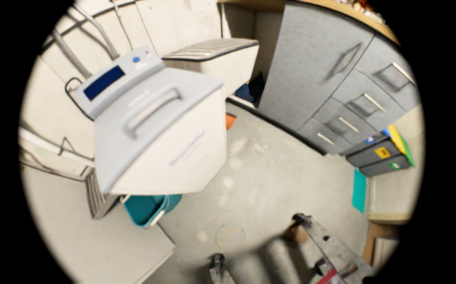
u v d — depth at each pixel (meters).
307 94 0.450
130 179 0.118
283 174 0.635
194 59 0.242
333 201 0.478
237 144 0.783
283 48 0.357
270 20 0.476
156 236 0.393
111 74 0.166
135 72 0.203
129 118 0.093
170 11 0.221
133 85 0.215
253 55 0.410
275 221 0.491
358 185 0.474
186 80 0.184
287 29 0.274
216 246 0.445
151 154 0.134
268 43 0.646
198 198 0.598
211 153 0.356
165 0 0.174
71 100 0.136
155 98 0.108
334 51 0.214
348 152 0.553
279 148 0.740
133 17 0.157
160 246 0.350
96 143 0.119
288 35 0.294
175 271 0.351
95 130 0.139
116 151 0.106
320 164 0.635
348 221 0.370
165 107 0.141
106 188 0.083
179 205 0.577
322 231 0.268
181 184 0.285
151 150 0.131
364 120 0.275
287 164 0.669
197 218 0.535
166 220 0.526
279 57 0.406
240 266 0.371
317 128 0.543
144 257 0.236
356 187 0.472
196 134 0.210
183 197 0.604
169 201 0.427
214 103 0.200
